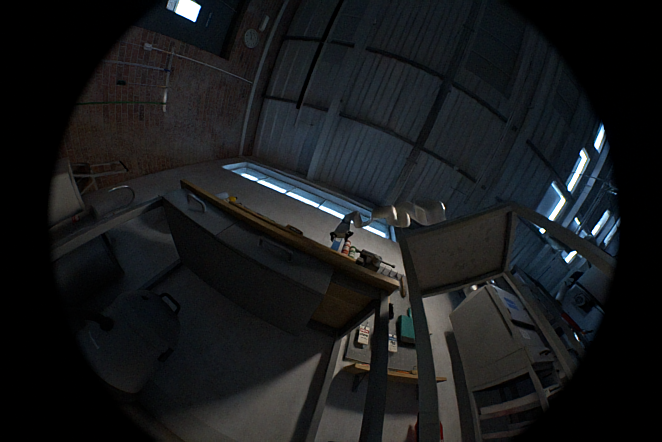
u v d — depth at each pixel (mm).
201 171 1977
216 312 685
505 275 383
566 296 2410
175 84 1083
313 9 1580
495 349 522
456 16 1059
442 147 2489
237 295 663
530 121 1369
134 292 318
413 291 271
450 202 2879
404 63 1929
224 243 487
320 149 2813
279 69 2421
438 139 2434
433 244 453
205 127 1959
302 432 339
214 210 590
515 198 2339
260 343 654
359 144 2877
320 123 2850
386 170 3009
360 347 792
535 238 2455
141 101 815
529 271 2560
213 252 541
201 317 618
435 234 414
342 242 1744
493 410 282
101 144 596
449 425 373
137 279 540
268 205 1853
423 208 683
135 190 1043
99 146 582
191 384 338
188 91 1316
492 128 1942
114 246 555
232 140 2715
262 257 496
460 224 379
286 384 520
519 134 1679
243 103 2411
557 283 2476
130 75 520
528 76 827
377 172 3043
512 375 330
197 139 1935
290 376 561
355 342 815
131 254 614
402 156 2769
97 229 235
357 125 2741
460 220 384
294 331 680
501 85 1598
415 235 436
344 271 594
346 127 2802
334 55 2298
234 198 1444
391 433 370
